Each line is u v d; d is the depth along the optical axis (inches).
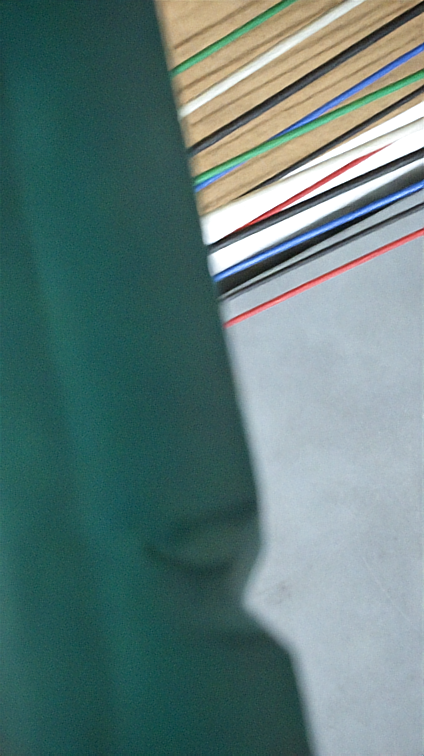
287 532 45.50
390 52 36.79
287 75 35.43
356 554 45.04
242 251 46.99
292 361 46.22
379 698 44.32
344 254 46.42
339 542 45.18
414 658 44.31
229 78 30.62
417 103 40.40
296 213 31.91
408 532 44.86
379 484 45.22
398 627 44.52
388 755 44.05
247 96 35.49
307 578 45.19
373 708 44.31
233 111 35.88
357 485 45.33
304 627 45.00
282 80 35.55
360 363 45.84
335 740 44.37
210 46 28.88
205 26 31.64
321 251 35.43
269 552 45.51
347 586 44.95
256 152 28.43
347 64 36.33
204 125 35.87
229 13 31.60
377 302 46.02
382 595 44.73
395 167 31.66
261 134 37.76
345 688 44.54
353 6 30.46
